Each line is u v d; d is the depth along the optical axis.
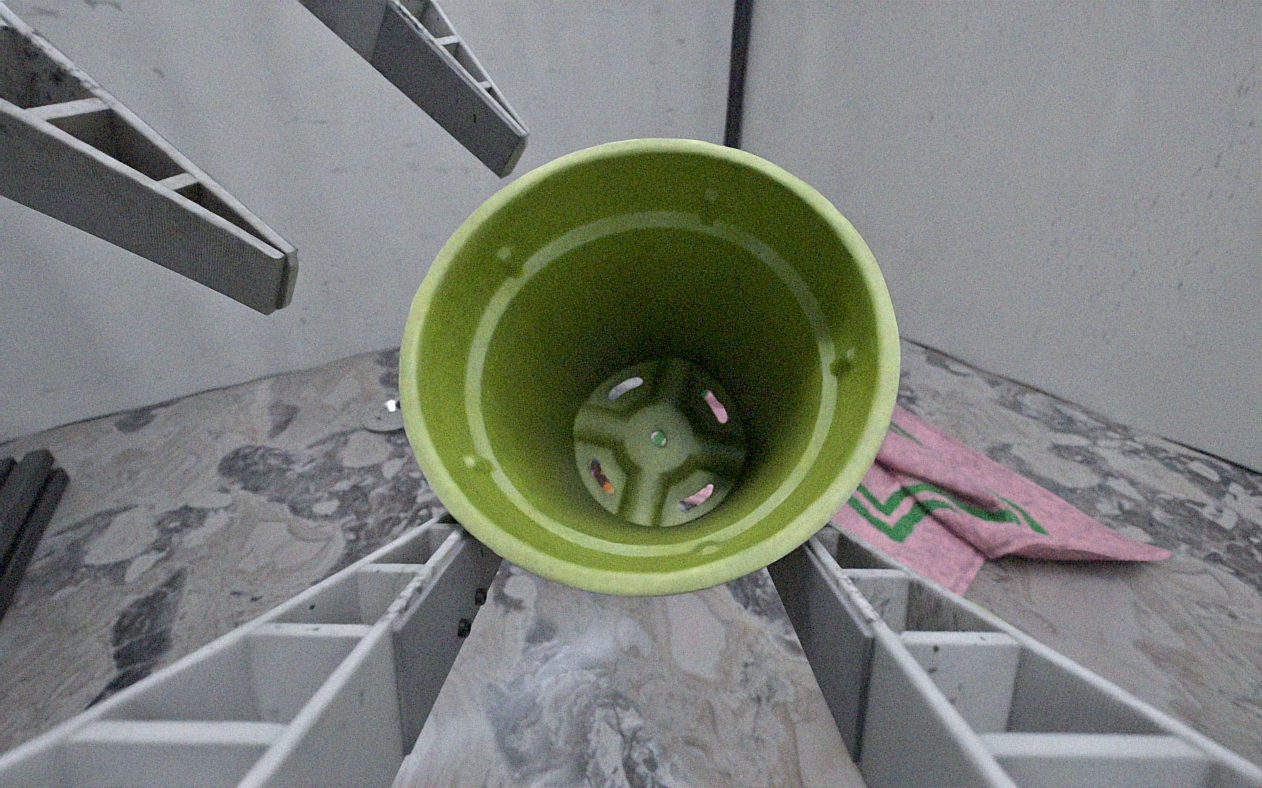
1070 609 0.369
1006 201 0.602
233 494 0.487
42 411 0.578
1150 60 0.473
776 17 0.779
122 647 0.354
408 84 0.145
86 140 0.078
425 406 0.096
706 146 0.108
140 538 0.441
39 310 0.542
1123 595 0.378
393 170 0.661
